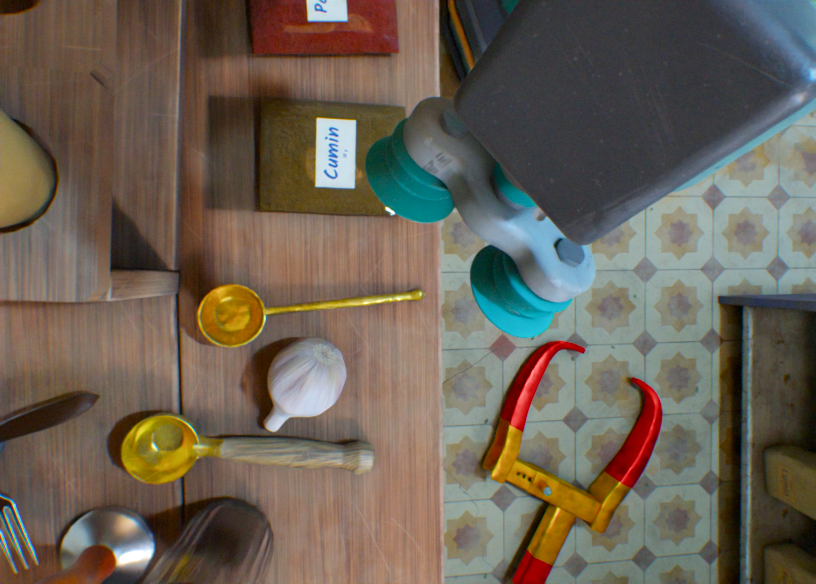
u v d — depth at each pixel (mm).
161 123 311
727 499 1326
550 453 1254
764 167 1311
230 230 330
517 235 126
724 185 1296
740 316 1315
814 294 1299
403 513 352
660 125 56
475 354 1220
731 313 1311
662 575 1307
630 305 1271
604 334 1264
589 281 131
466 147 130
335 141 318
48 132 218
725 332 1310
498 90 66
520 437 1158
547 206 72
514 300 137
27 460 317
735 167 1299
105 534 310
